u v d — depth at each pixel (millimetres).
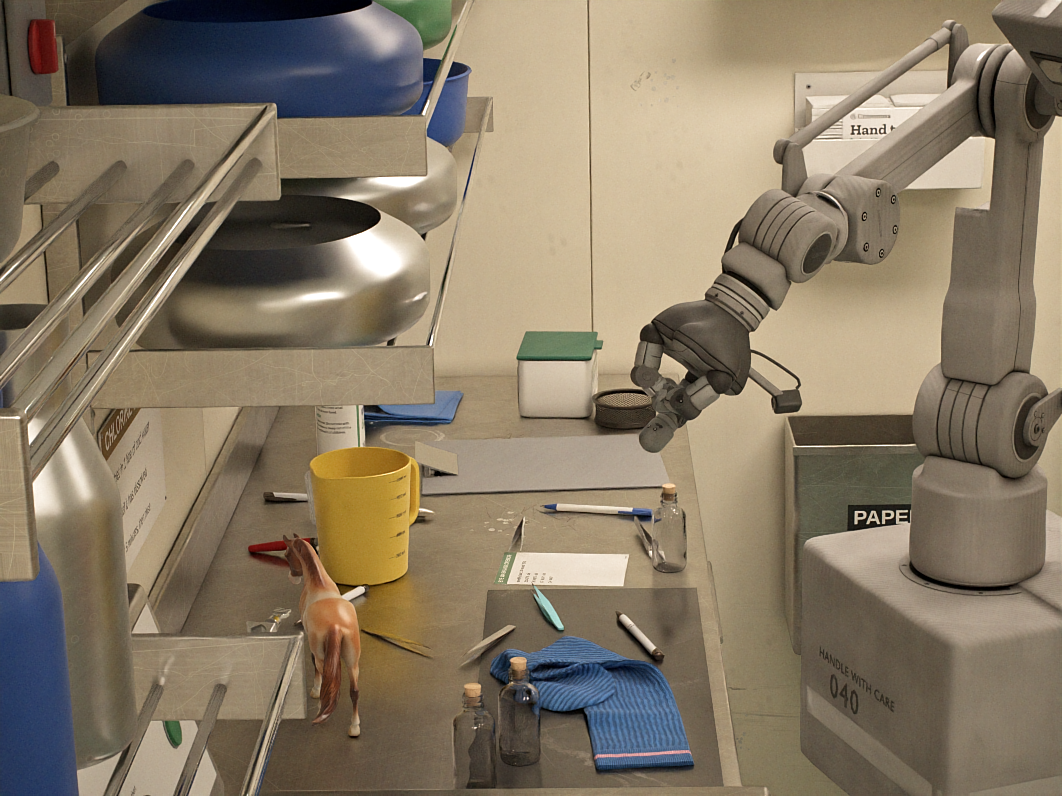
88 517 1160
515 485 2959
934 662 2457
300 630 2501
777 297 2184
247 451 3005
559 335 3338
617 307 3453
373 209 2247
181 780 1181
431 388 1985
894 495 3354
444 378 3470
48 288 1968
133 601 1948
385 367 1981
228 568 2693
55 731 1052
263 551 2739
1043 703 2477
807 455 3339
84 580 1165
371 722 2264
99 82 2046
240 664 1298
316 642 2213
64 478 1154
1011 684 2455
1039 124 2469
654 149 3385
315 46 1966
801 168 2294
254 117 1171
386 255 2082
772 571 3566
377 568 2622
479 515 2858
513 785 2115
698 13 3327
